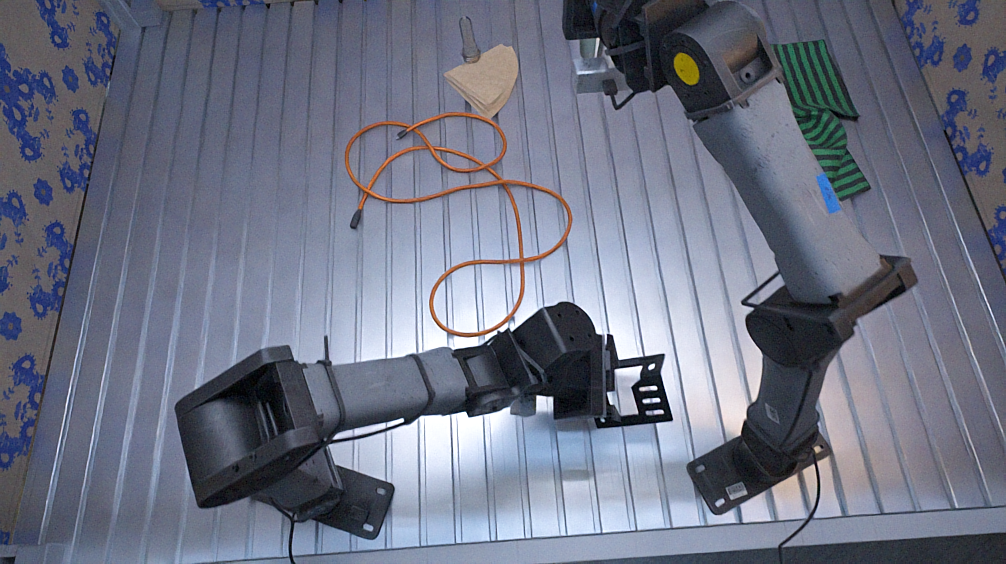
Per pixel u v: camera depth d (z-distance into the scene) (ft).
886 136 3.526
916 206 3.369
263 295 3.283
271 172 3.570
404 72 3.812
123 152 3.655
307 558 2.802
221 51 3.921
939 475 2.876
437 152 3.585
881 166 3.454
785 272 1.716
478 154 3.571
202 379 3.162
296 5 4.046
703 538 2.780
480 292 3.291
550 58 3.816
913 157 3.468
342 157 3.593
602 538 2.793
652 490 2.853
